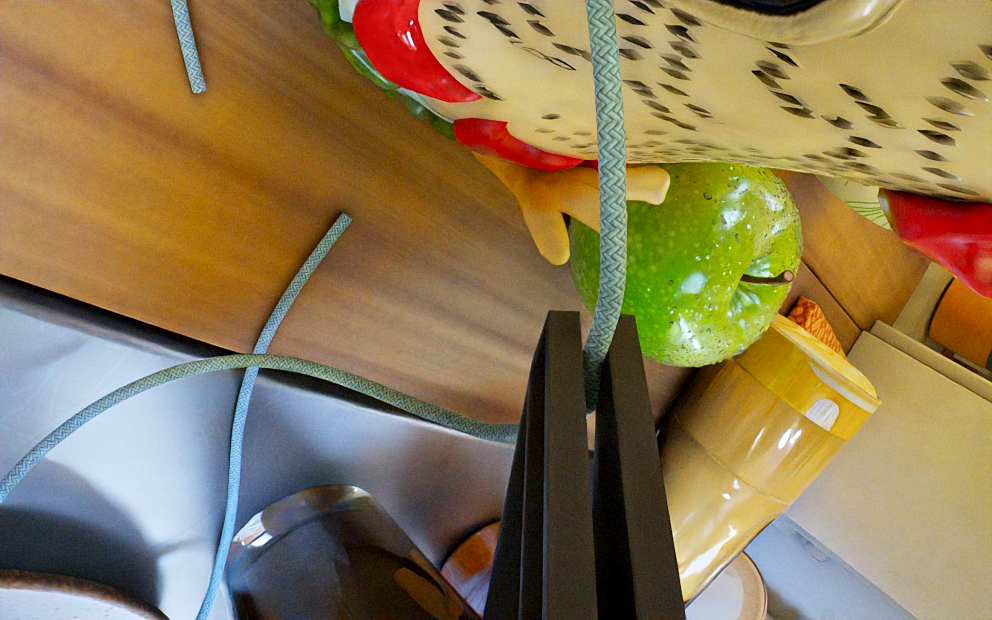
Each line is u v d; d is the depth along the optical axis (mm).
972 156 76
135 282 157
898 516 418
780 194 208
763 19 78
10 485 139
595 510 92
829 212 371
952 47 68
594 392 97
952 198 90
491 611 89
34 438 154
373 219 194
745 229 196
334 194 183
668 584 60
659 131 116
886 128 82
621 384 86
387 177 191
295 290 183
